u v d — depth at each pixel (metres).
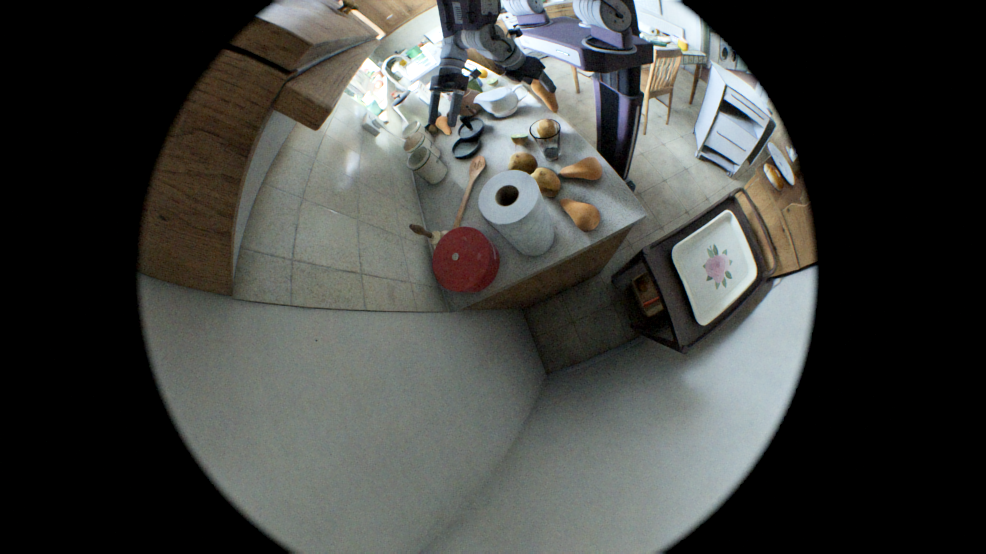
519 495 0.258
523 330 1.221
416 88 0.737
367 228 0.452
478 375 0.588
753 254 0.262
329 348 0.259
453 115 0.424
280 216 0.245
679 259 0.463
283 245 0.240
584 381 0.842
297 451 0.120
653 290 0.908
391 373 0.342
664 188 1.011
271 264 0.211
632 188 0.947
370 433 0.234
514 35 0.233
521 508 0.211
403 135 0.744
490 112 0.636
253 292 0.171
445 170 0.710
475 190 0.640
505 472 0.370
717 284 0.367
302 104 0.051
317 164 0.356
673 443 0.175
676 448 0.155
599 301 1.171
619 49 0.182
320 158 0.369
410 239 0.601
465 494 0.274
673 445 0.169
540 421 0.628
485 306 0.740
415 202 0.736
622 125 0.585
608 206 0.441
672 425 0.227
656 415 0.304
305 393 0.186
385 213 0.542
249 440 0.070
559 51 0.301
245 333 0.143
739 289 0.297
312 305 0.258
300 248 0.271
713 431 0.107
